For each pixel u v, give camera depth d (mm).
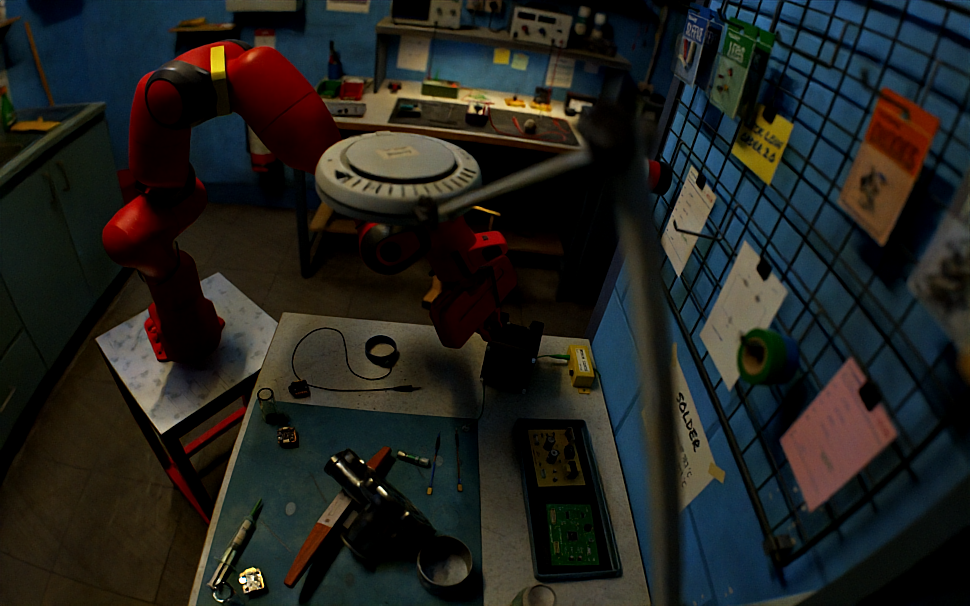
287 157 670
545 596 584
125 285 2102
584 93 2449
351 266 2476
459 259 793
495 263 875
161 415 888
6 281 1252
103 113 1688
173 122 594
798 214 453
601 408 975
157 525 1316
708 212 631
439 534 726
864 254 386
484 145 1959
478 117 1958
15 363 1322
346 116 1867
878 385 358
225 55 631
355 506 718
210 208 2707
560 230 2691
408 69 2338
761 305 506
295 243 2556
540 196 2677
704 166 649
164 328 949
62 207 1532
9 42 1427
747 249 539
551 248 2562
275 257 2440
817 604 325
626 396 918
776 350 422
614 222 2188
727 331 569
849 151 382
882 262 343
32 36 1543
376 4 2112
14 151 1331
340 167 560
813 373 417
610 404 992
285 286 2283
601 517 783
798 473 414
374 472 717
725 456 581
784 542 429
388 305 2294
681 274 702
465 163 614
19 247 1306
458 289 865
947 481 268
